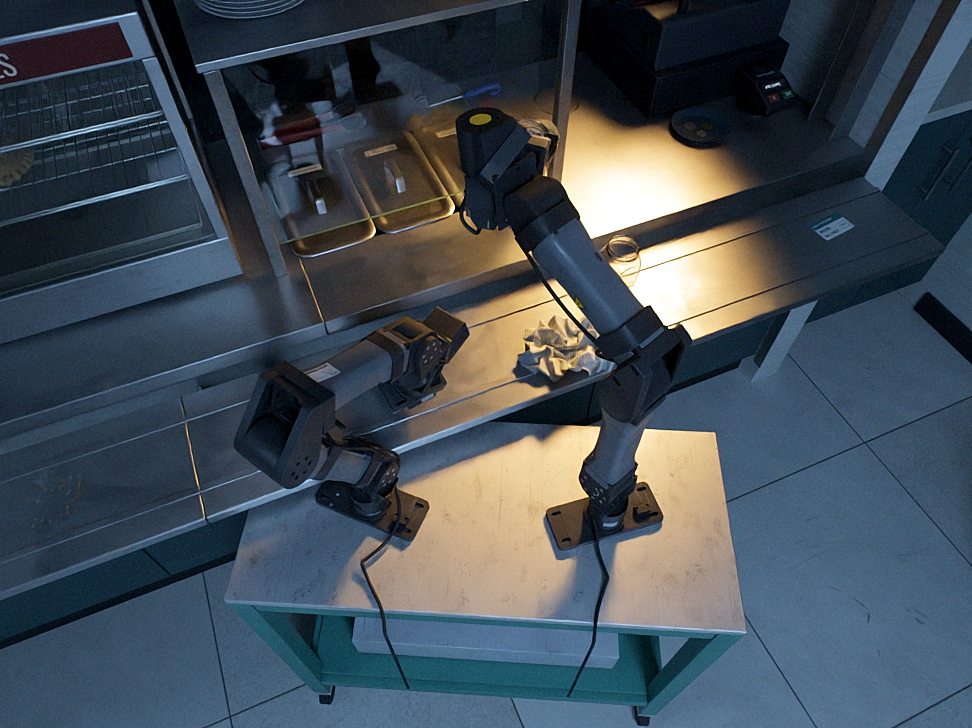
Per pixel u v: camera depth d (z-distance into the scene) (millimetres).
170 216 1285
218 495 1137
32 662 1788
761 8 1563
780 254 1452
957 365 2319
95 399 1200
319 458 886
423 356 973
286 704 1724
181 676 1764
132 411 1273
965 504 2023
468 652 1521
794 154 1561
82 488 1147
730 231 1495
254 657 1790
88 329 1277
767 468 2098
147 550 1659
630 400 815
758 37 1625
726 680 1747
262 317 1291
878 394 2253
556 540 1130
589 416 2066
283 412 850
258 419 859
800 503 2030
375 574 1109
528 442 1249
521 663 1568
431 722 1697
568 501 1180
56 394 1192
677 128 1611
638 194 1486
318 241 1406
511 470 1216
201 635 1824
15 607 1619
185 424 1219
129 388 1212
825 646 1793
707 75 1611
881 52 1426
